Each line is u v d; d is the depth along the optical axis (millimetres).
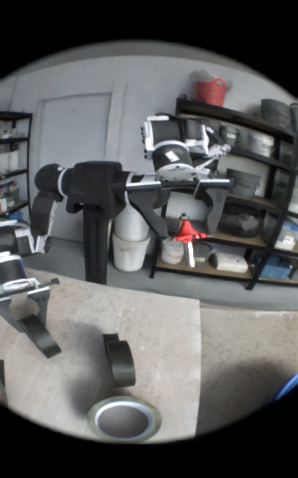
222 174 1803
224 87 1081
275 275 1815
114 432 169
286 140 1398
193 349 352
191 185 275
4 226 335
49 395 221
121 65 1315
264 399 213
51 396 220
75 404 216
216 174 1816
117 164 543
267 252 1655
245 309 485
